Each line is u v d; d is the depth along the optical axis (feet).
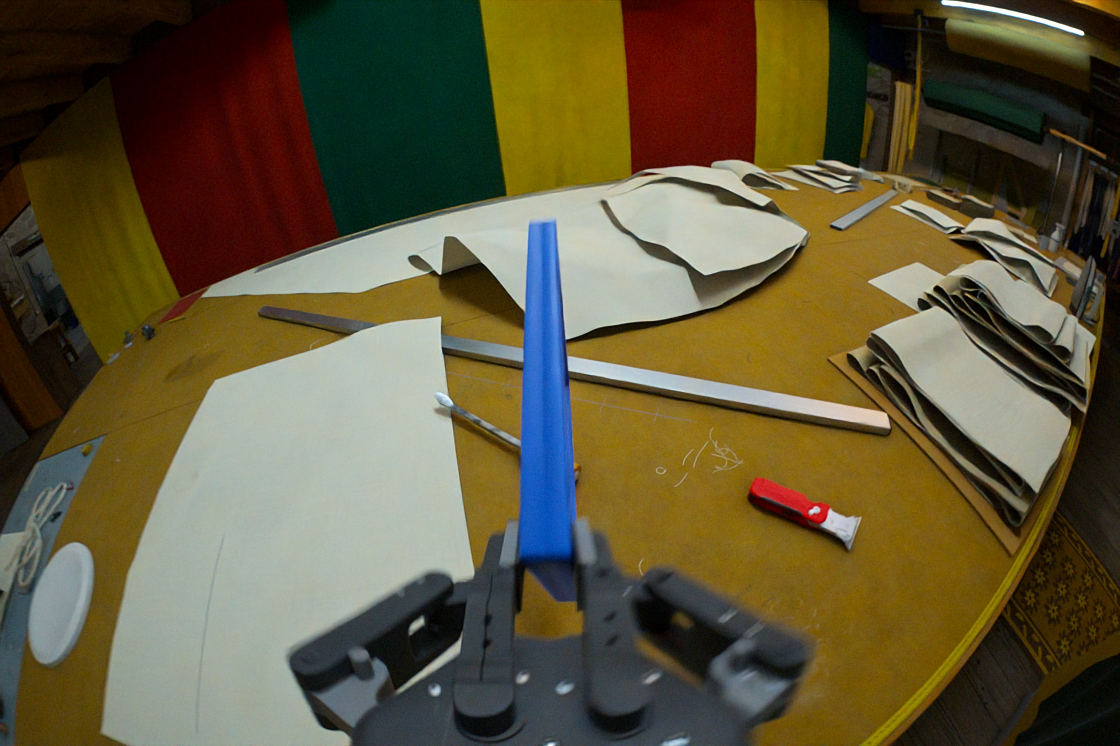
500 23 7.019
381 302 3.644
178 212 6.678
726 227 3.411
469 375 2.592
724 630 0.272
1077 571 1.744
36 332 8.691
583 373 2.410
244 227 7.710
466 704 0.184
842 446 1.780
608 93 8.750
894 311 2.737
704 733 0.172
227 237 7.593
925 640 0.895
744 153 10.741
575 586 0.433
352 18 5.926
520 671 0.245
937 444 1.592
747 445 1.898
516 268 3.066
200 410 2.547
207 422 2.416
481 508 1.776
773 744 0.807
